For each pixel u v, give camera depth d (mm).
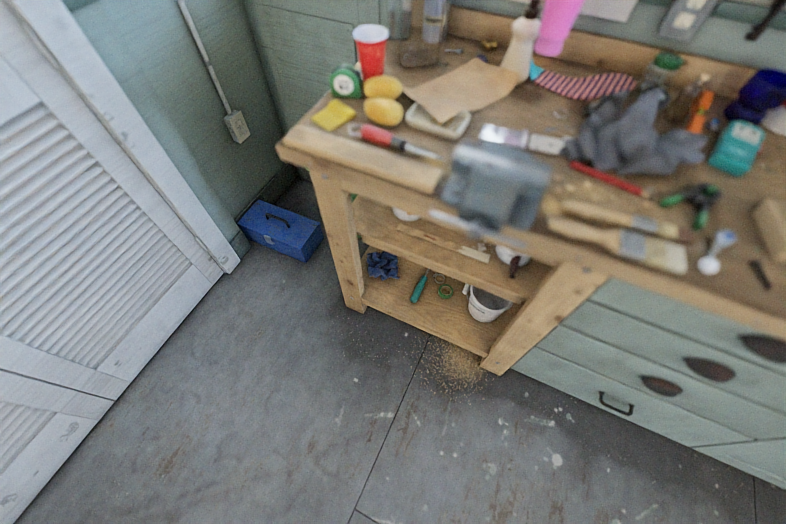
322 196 893
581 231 577
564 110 782
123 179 1012
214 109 1290
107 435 1228
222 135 1370
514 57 795
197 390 1314
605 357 892
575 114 778
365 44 756
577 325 835
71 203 916
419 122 732
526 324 940
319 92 1394
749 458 981
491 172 500
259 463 1181
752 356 653
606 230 597
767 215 582
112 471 1167
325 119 763
